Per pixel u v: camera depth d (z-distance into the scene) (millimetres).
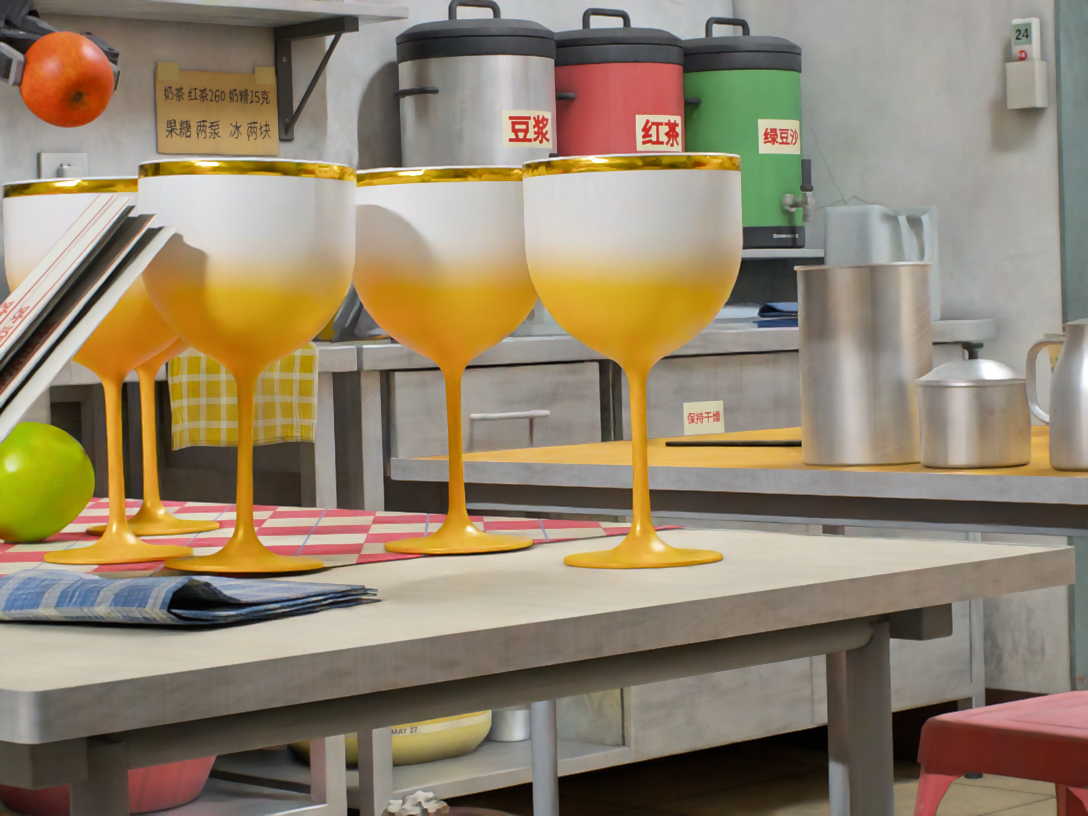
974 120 4891
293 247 1311
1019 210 4830
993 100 4859
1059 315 4780
